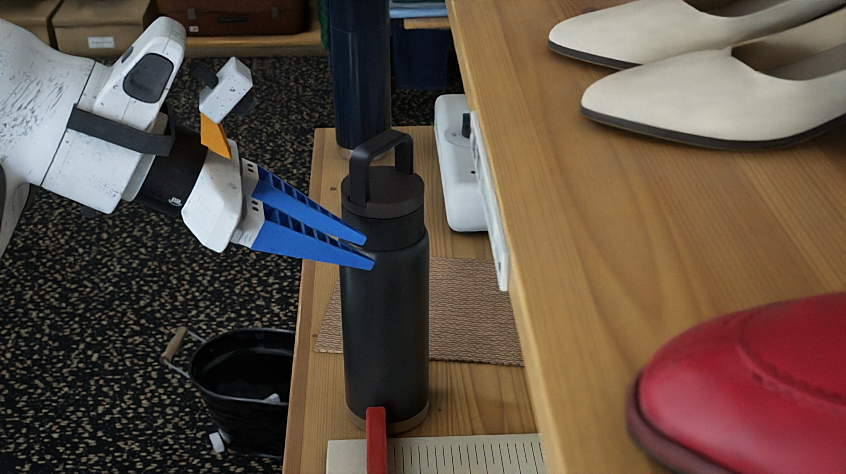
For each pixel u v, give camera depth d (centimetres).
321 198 123.7
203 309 261.0
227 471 210.9
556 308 37.2
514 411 90.1
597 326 36.3
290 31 412.5
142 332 252.5
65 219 300.6
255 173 72.7
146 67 62.2
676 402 28.5
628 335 35.8
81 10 411.4
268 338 221.7
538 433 86.0
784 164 47.2
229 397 201.1
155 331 252.8
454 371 95.0
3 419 224.8
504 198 44.4
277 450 212.2
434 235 116.2
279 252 67.0
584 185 45.4
